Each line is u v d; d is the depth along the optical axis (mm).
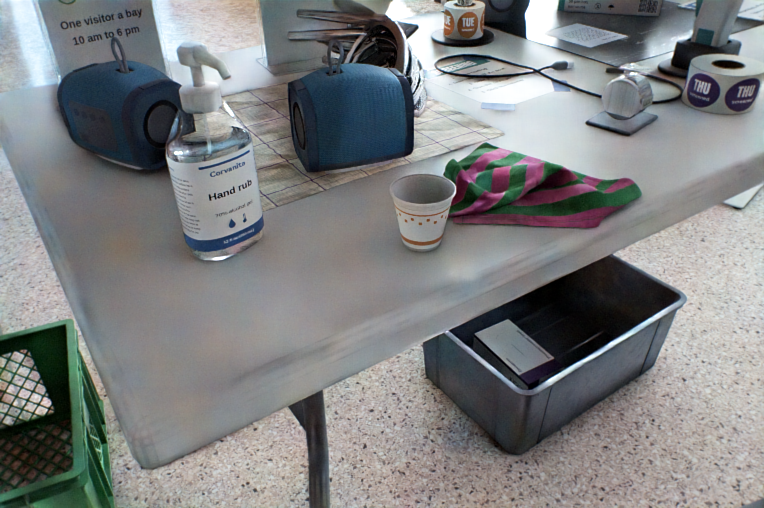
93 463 1098
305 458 1300
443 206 553
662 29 1144
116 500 1232
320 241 601
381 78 680
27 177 723
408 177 587
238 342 486
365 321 504
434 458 1294
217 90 515
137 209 657
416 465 1281
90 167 739
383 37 867
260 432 1358
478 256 575
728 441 1319
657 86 918
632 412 1385
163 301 530
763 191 2167
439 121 829
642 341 1367
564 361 1510
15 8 4475
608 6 1233
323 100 660
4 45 3748
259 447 1326
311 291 537
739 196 2110
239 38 3812
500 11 1187
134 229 625
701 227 1990
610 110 804
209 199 538
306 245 596
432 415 1387
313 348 481
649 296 1461
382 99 673
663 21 1186
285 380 467
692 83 840
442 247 588
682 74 935
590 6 1244
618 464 1276
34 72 3344
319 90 664
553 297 1681
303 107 659
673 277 1781
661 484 1237
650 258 1858
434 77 971
